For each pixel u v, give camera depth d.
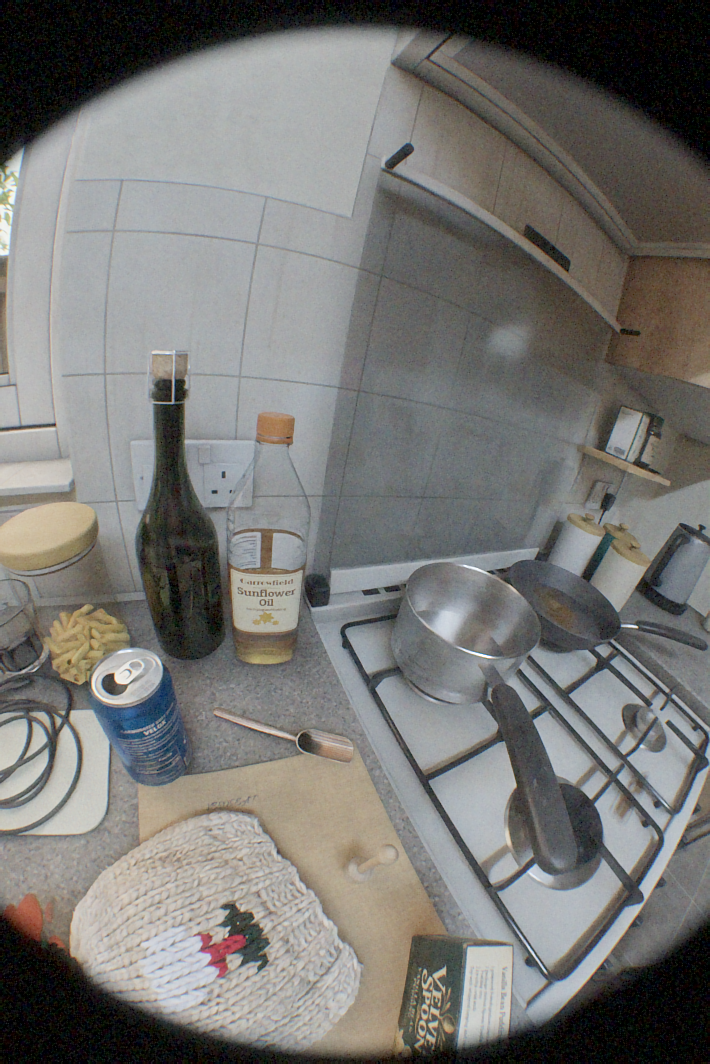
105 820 0.163
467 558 0.584
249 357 0.310
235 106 0.147
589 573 0.723
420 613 0.474
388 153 0.221
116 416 0.279
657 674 0.459
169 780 0.200
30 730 0.190
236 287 0.264
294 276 0.279
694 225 0.220
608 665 0.434
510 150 0.243
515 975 0.115
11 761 0.161
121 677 0.177
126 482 0.320
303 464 0.407
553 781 0.161
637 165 0.181
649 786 0.261
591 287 0.419
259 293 0.276
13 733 0.182
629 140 0.149
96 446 0.284
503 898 0.180
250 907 0.123
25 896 0.084
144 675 0.186
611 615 0.500
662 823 0.223
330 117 0.183
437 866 0.206
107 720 0.155
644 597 0.682
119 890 0.103
